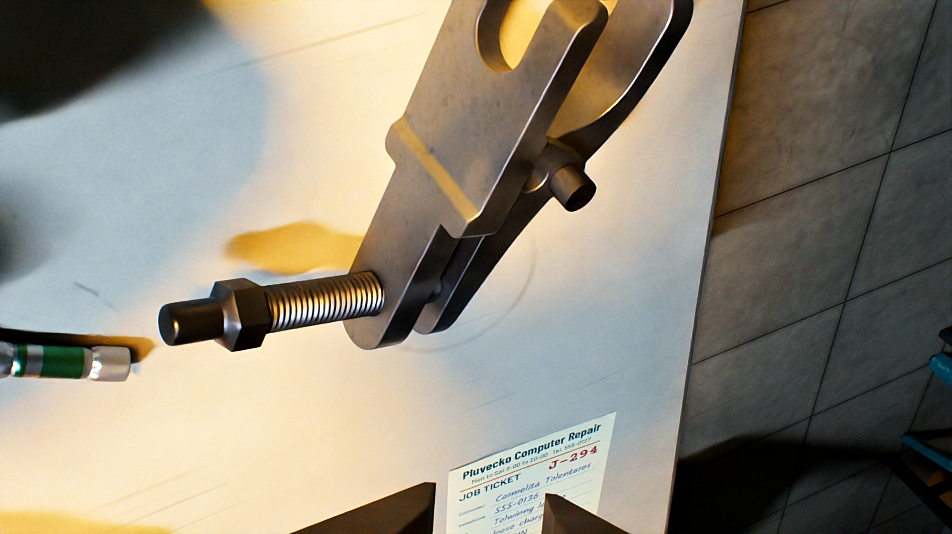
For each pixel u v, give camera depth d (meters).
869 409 2.447
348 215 0.362
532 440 0.511
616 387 0.515
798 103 1.597
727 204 1.684
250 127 0.321
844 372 2.265
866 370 2.306
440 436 0.474
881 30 1.572
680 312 0.496
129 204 0.320
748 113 1.560
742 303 1.900
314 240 0.363
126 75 0.292
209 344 0.373
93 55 0.284
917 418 2.609
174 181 0.322
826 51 1.547
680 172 0.428
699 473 2.274
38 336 0.337
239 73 0.307
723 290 1.844
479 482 0.513
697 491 2.327
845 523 2.864
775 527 2.662
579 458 0.543
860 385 2.342
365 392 0.430
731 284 1.843
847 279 2.011
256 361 0.389
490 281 0.419
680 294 0.486
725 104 0.413
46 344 0.336
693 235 0.461
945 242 2.086
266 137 0.326
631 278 0.461
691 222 0.454
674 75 0.390
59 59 0.281
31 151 0.295
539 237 0.415
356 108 0.334
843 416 2.409
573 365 0.485
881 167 1.812
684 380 0.539
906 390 2.470
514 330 0.448
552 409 0.502
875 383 2.370
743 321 1.943
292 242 0.359
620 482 0.581
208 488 0.424
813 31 1.506
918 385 2.481
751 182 1.674
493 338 0.445
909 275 2.110
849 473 2.646
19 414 0.355
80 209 0.313
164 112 0.305
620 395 0.521
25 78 0.280
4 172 0.295
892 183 1.860
